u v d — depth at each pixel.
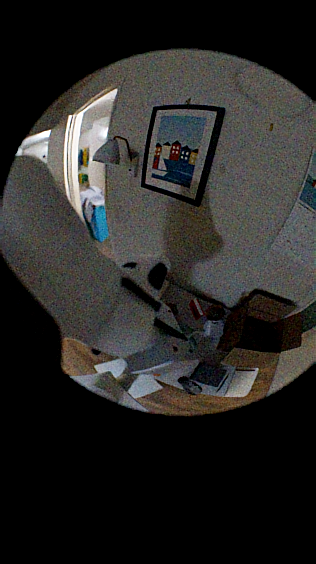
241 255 0.514
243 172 0.365
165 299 0.710
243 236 0.472
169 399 0.339
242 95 0.206
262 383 0.391
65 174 0.926
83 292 0.050
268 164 0.310
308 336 0.524
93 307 0.051
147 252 0.806
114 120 0.444
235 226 0.470
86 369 0.355
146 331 0.077
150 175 0.512
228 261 0.558
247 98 0.206
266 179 0.338
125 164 0.561
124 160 0.551
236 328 0.456
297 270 0.402
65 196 0.056
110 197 0.737
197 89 0.248
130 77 0.243
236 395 0.167
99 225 1.721
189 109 0.301
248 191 0.388
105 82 0.264
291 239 0.367
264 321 0.551
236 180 0.390
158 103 0.332
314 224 0.292
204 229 0.540
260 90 0.157
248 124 0.269
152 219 0.649
